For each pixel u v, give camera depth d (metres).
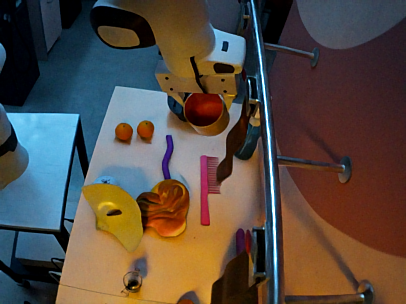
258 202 0.898
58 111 2.084
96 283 0.698
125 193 0.723
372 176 0.410
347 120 0.504
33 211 0.803
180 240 0.799
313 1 0.695
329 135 0.566
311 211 0.595
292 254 0.645
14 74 1.849
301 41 0.765
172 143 0.959
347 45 0.520
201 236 0.814
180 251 0.782
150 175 0.899
